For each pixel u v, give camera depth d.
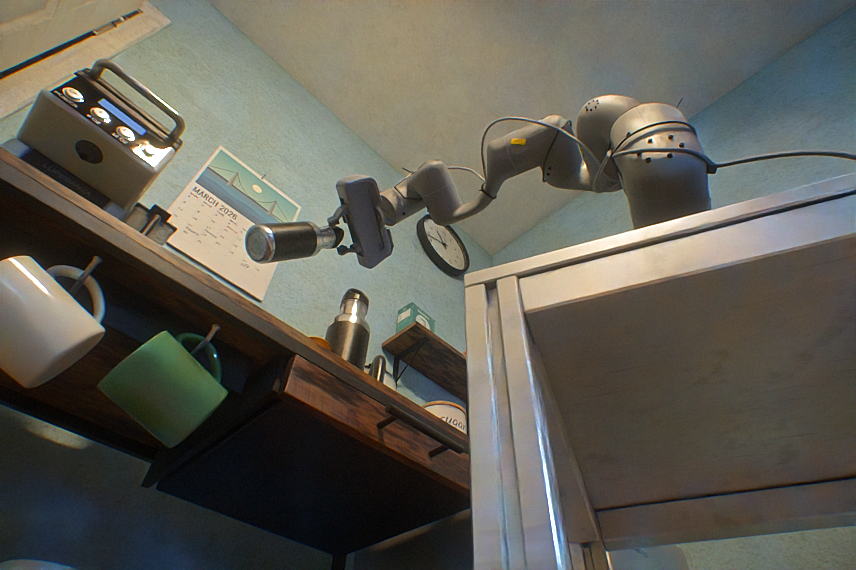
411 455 0.649
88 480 0.750
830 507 0.517
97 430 0.747
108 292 0.537
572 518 0.531
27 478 0.698
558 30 1.806
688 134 0.591
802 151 0.499
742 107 1.832
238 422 0.618
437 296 1.876
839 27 1.716
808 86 1.663
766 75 1.838
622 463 0.524
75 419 0.733
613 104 0.817
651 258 0.317
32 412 0.700
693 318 0.375
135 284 0.554
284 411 0.588
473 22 1.795
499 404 0.283
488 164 0.978
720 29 1.789
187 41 1.541
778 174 1.547
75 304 0.448
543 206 2.317
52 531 0.688
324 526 0.812
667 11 1.754
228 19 1.804
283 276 1.309
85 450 0.767
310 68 1.918
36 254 0.501
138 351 0.463
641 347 0.399
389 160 2.177
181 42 1.515
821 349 0.396
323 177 1.718
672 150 0.560
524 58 1.875
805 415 0.457
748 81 1.889
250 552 0.872
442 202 1.025
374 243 1.041
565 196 2.277
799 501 0.530
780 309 0.367
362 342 0.755
